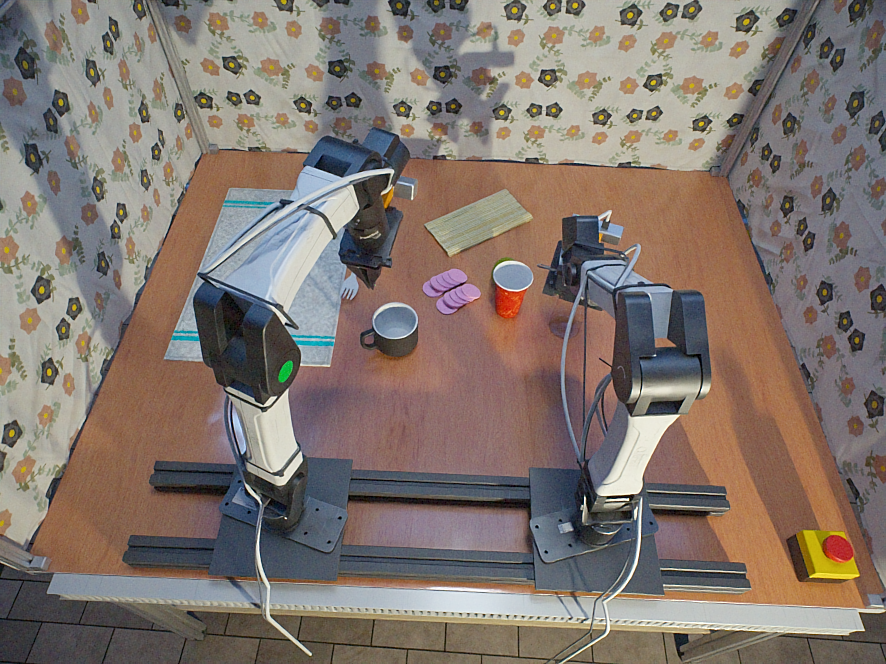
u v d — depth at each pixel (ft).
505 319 4.060
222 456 3.420
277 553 2.963
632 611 2.995
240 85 4.559
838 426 3.482
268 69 4.456
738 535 3.225
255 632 5.208
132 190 3.940
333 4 4.050
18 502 2.983
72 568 3.040
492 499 3.195
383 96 4.619
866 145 3.374
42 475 3.179
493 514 3.260
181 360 3.791
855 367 3.380
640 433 2.307
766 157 4.423
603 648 5.202
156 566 3.011
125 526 3.172
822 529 3.256
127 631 5.187
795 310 3.953
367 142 2.474
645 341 2.095
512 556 3.002
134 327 3.942
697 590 3.005
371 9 4.079
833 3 3.709
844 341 3.489
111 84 3.675
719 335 4.025
